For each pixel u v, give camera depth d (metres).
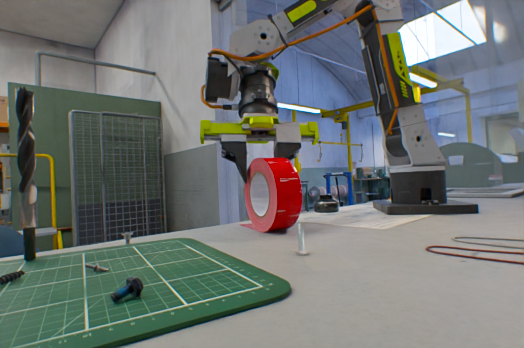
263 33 0.494
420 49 8.467
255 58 0.475
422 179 0.542
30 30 4.930
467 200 0.738
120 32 4.443
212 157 2.546
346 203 10.299
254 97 0.465
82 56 5.584
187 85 2.860
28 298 0.195
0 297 0.199
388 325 0.145
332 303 0.173
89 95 2.911
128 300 0.183
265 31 0.491
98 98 2.960
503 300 0.167
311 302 0.176
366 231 0.391
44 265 0.278
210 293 0.189
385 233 0.372
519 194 0.794
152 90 3.539
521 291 0.178
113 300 0.179
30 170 0.300
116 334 0.142
